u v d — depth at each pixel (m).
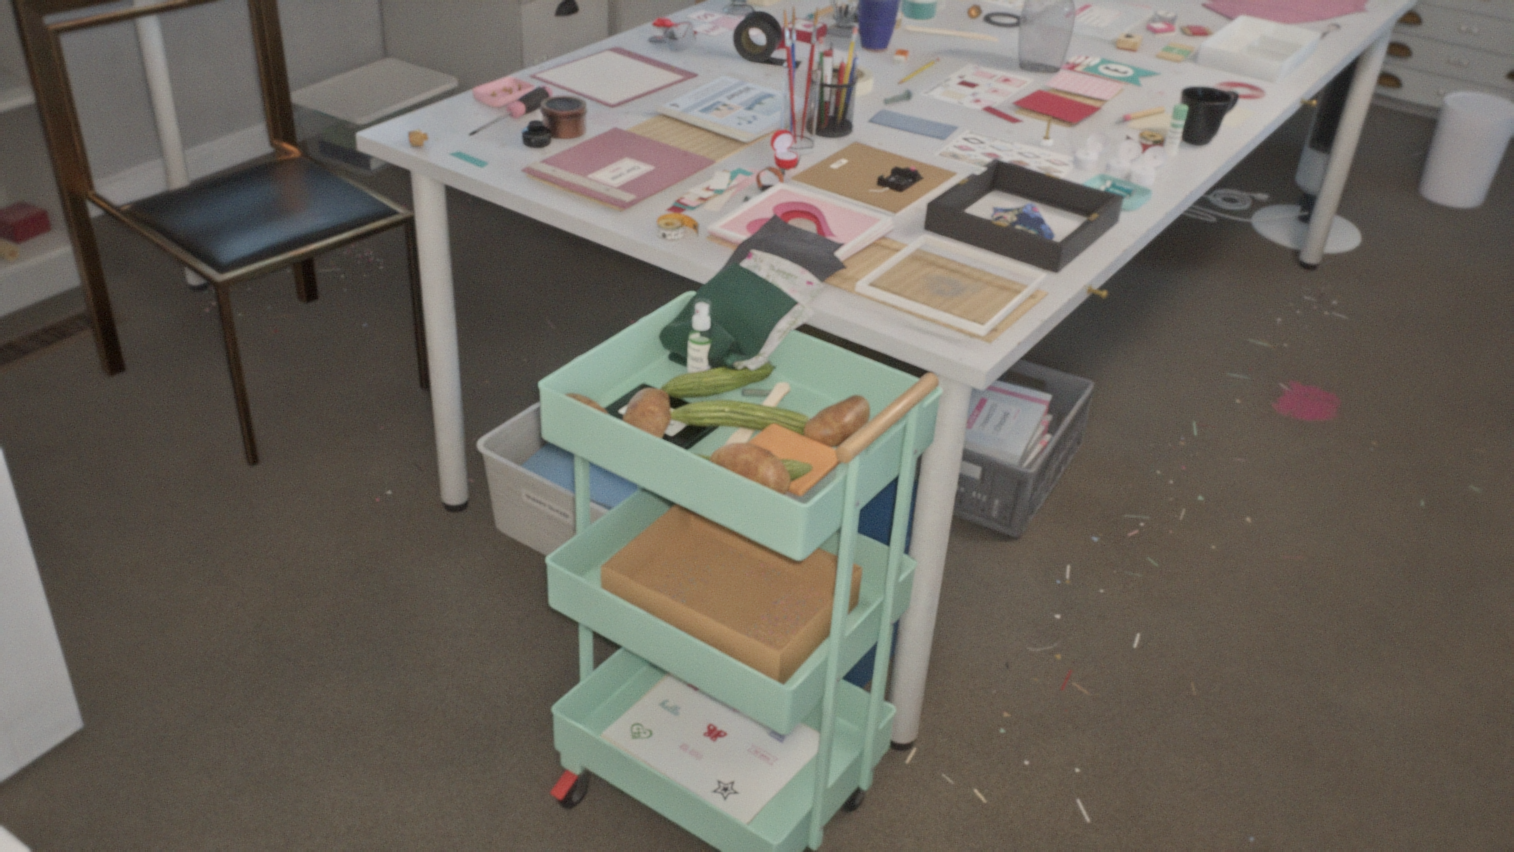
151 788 2.234
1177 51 2.926
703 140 2.439
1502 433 3.265
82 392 3.147
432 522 2.818
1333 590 2.768
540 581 2.684
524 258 3.769
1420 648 2.639
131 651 2.483
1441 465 3.145
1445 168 4.267
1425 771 2.384
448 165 2.315
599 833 2.197
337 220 2.907
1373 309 3.739
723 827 2.004
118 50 3.757
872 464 1.742
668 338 1.988
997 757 2.365
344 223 2.904
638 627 1.916
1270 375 3.435
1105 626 2.649
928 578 2.154
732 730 2.215
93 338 3.337
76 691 2.399
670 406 1.898
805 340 1.950
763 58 2.771
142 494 2.853
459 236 3.858
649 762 2.153
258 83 4.155
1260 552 2.857
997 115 2.603
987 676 2.524
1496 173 4.536
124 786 2.235
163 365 3.253
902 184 2.285
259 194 2.979
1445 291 3.842
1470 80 4.740
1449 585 2.797
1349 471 3.110
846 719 2.248
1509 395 3.406
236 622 2.555
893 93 2.677
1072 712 2.459
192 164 4.053
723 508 1.709
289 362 3.288
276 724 2.356
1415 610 2.729
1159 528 2.908
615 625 1.945
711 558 2.115
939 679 2.512
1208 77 2.824
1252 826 2.268
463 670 2.478
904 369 3.384
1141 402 3.308
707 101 2.545
